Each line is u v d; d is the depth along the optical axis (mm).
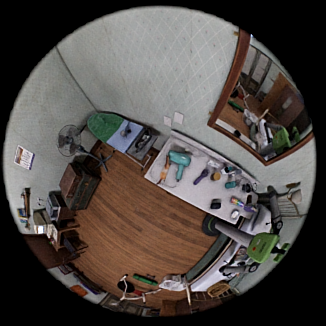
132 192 1677
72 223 1424
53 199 991
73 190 1165
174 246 1312
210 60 223
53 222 818
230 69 206
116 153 1936
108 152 1962
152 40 210
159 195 1631
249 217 787
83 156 1720
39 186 762
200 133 750
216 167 804
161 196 1623
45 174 896
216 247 1051
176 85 464
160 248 1316
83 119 1325
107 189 1721
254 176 692
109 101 998
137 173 1776
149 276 1018
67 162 1363
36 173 682
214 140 715
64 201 1195
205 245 1249
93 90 875
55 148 1005
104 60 390
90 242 1345
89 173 1481
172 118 781
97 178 1651
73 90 815
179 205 1552
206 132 696
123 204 1618
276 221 272
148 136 941
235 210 682
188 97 506
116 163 1868
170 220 1483
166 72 402
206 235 1321
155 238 1391
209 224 1308
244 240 504
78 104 1062
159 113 807
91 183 1538
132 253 1291
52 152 965
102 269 1061
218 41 103
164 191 1645
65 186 1112
